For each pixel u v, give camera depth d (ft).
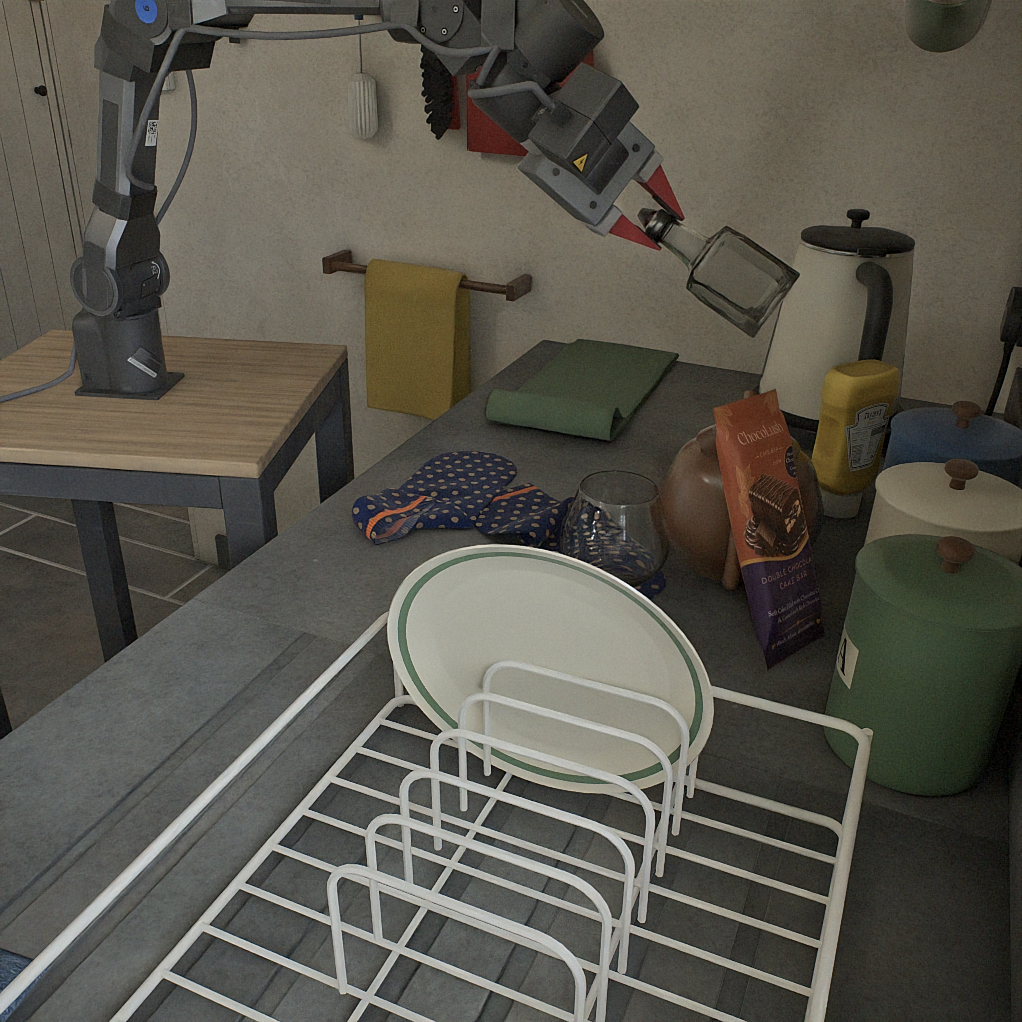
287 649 2.423
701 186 5.462
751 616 2.593
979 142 4.831
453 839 1.453
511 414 3.626
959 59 4.721
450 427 3.664
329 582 2.692
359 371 6.957
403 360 6.369
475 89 2.468
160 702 2.227
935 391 5.409
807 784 2.047
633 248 5.769
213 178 6.778
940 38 3.199
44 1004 1.565
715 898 1.780
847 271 3.328
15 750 2.078
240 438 3.221
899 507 2.231
